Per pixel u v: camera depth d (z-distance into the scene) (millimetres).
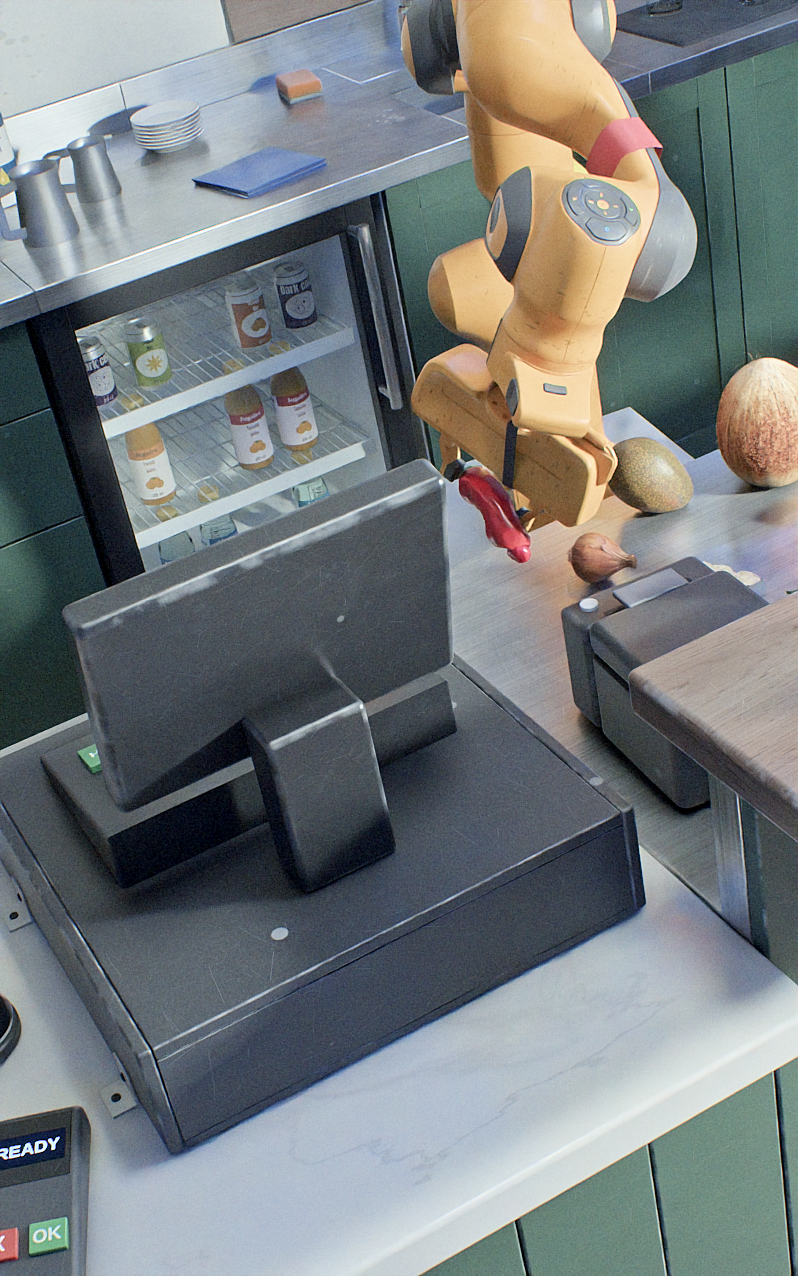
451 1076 1310
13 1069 1394
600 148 1658
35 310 2793
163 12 3343
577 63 1667
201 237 2871
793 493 1894
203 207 2956
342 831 1329
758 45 3216
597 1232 1402
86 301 2874
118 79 3355
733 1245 1498
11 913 1544
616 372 3411
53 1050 1404
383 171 2973
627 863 1383
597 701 1593
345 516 1233
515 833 1358
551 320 1501
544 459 1598
